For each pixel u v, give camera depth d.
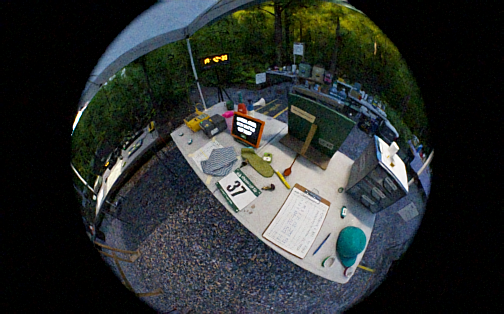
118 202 0.978
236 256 0.821
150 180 1.435
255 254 0.831
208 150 0.728
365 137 1.785
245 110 0.970
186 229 0.991
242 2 0.244
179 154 1.771
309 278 0.556
